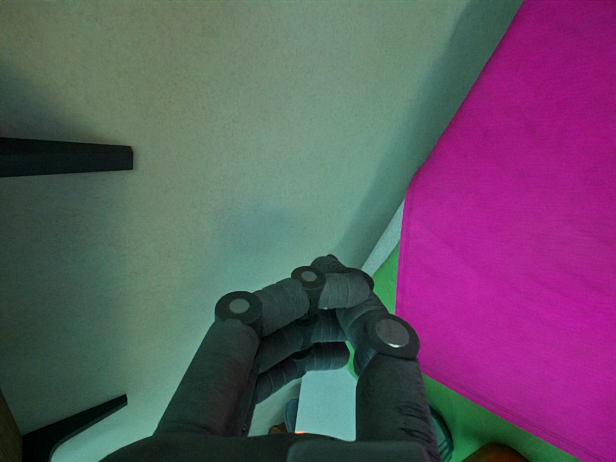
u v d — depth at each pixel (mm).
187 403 75
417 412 89
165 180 294
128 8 200
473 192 294
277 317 111
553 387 258
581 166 230
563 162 238
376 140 443
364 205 545
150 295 383
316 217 483
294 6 259
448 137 308
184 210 329
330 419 507
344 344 156
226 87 270
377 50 339
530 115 253
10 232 246
